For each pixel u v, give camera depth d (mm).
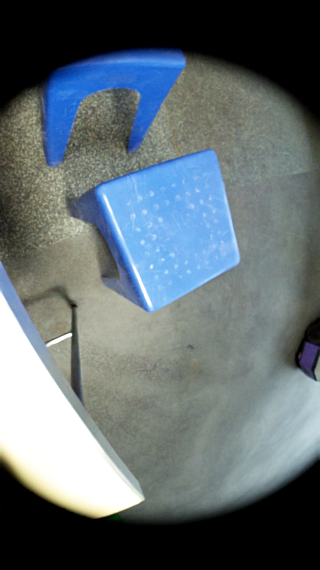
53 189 697
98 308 867
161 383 1101
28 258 720
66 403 134
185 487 1504
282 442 2038
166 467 1322
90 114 677
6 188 638
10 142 604
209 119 850
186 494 1551
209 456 1493
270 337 1388
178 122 803
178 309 1027
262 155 1005
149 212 390
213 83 811
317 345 1472
